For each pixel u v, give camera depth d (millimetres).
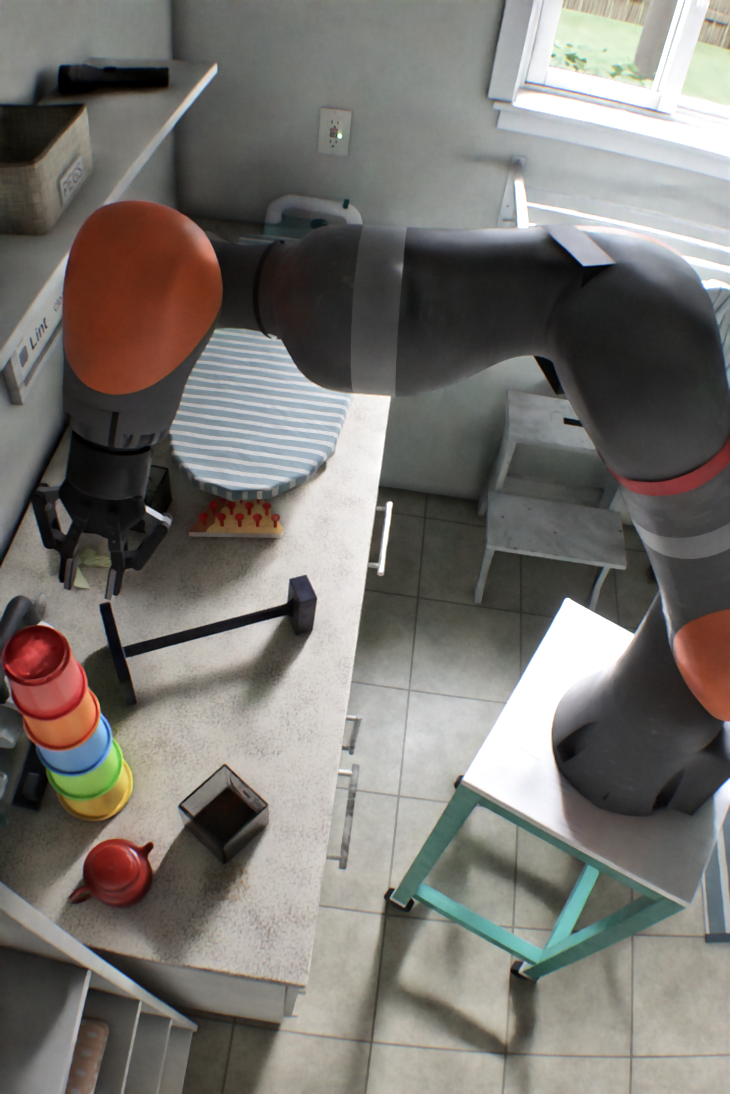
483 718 2096
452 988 1656
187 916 901
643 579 2435
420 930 1737
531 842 1891
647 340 517
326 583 1224
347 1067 1528
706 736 960
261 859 956
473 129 1609
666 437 538
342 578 1232
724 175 1581
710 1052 1573
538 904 1794
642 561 2479
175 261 560
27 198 747
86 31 1097
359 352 571
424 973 1674
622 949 1731
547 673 1210
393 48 1483
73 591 1170
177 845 955
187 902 912
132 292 563
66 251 765
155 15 1367
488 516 2200
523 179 1689
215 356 1357
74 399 630
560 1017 1624
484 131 1610
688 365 513
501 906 1786
